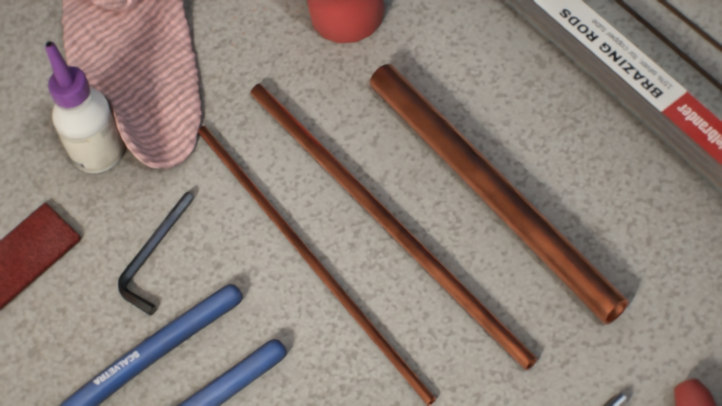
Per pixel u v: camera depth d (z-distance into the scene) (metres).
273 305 0.877
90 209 0.926
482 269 0.874
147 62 0.975
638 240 0.872
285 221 0.900
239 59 0.973
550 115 0.924
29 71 0.989
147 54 0.979
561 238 0.859
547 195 0.895
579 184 0.896
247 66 0.970
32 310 0.893
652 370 0.829
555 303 0.857
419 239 0.889
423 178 0.911
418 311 0.864
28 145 0.957
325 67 0.962
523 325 0.852
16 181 0.944
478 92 0.939
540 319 0.853
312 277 0.884
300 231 0.901
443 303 0.865
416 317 0.863
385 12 0.980
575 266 0.847
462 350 0.849
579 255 0.852
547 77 0.939
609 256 0.869
